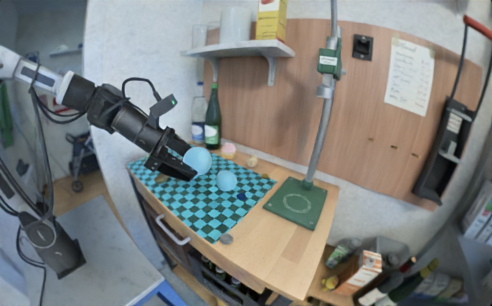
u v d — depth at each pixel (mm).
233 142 776
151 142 265
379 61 332
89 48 330
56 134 1314
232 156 674
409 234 390
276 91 563
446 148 243
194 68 759
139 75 544
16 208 83
